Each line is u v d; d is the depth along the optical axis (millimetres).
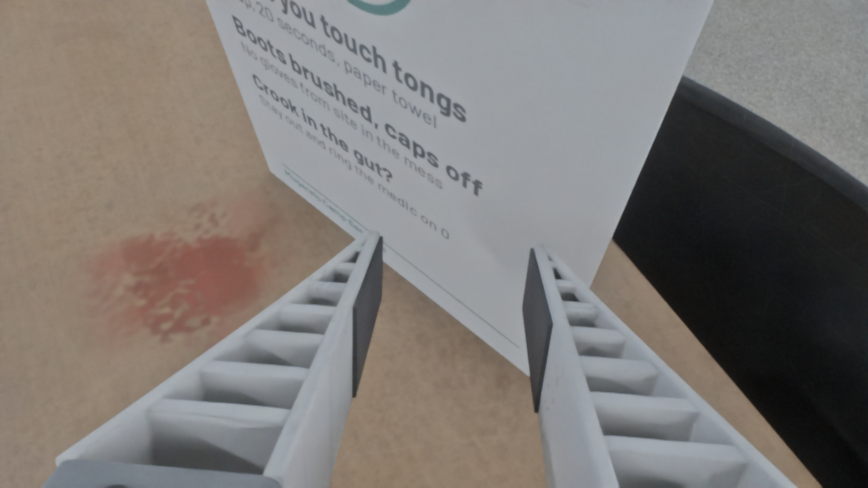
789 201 314
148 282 327
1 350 305
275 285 326
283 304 119
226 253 337
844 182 290
